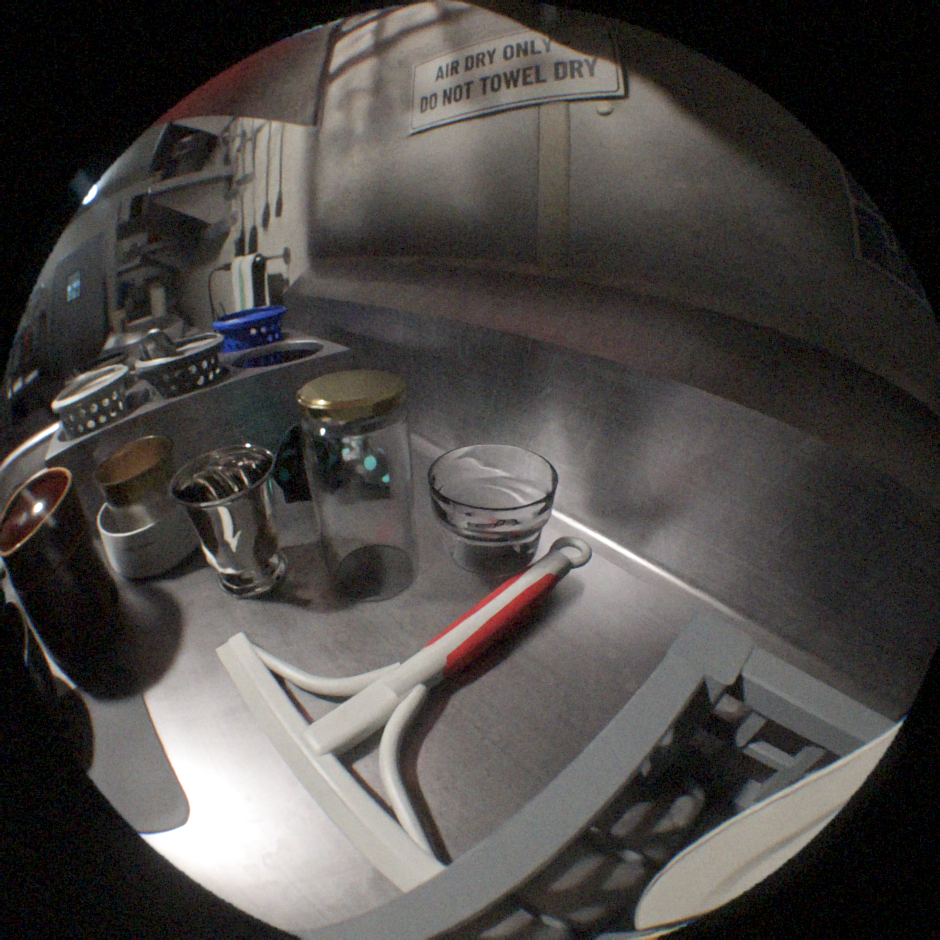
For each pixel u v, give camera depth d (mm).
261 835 148
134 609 268
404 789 178
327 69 475
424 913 70
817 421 210
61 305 2964
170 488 254
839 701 113
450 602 306
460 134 382
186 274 1988
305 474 411
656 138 249
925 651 141
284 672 233
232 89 386
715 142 215
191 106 346
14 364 2306
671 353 280
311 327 650
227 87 372
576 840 161
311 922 103
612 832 162
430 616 294
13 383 2565
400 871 140
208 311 1617
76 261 2841
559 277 371
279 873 130
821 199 175
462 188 415
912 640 159
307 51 418
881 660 185
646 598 307
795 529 233
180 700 211
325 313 599
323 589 311
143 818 119
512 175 364
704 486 278
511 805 181
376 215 539
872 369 198
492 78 311
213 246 1312
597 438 334
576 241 349
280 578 313
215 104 388
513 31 256
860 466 187
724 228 250
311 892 124
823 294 213
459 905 73
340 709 212
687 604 299
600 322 323
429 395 475
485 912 125
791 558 239
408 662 237
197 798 156
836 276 198
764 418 230
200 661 241
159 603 279
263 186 809
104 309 3572
